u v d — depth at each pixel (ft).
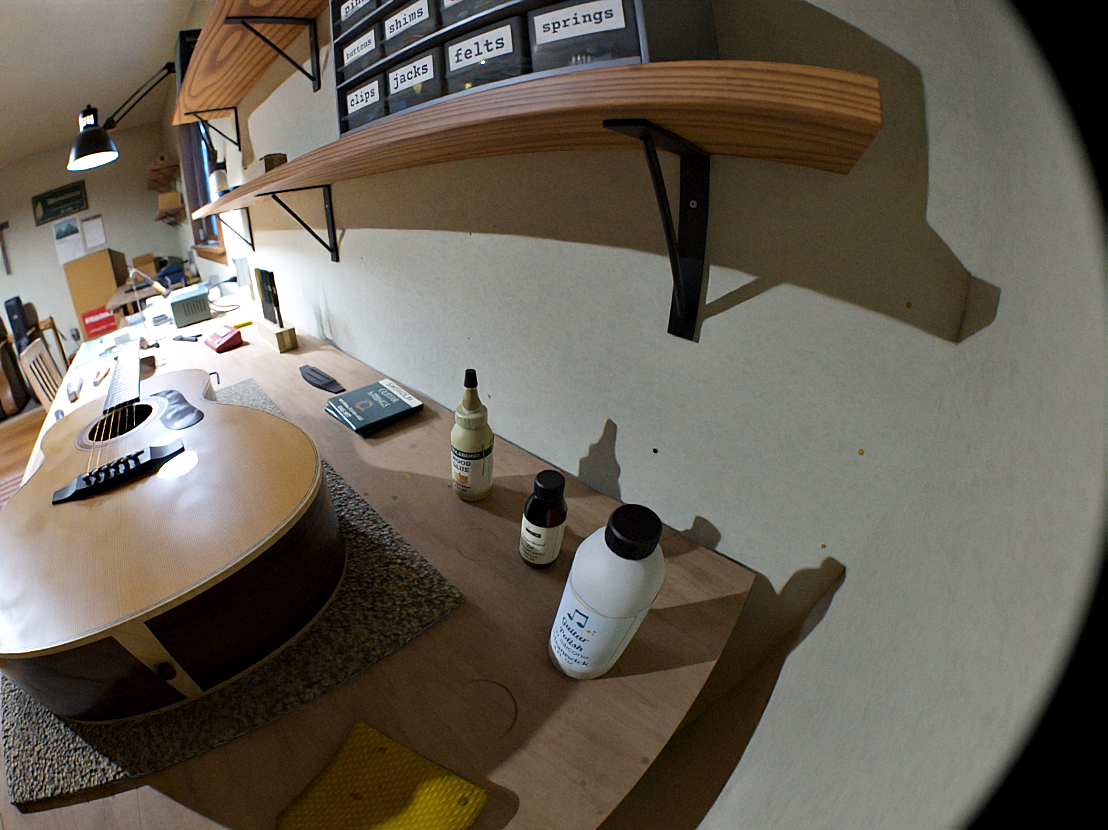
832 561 0.683
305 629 0.900
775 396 0.784
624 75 0.391
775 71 0.241
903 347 0.460
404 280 1.937
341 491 1.416
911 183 0.331
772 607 0.865
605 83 0.418
